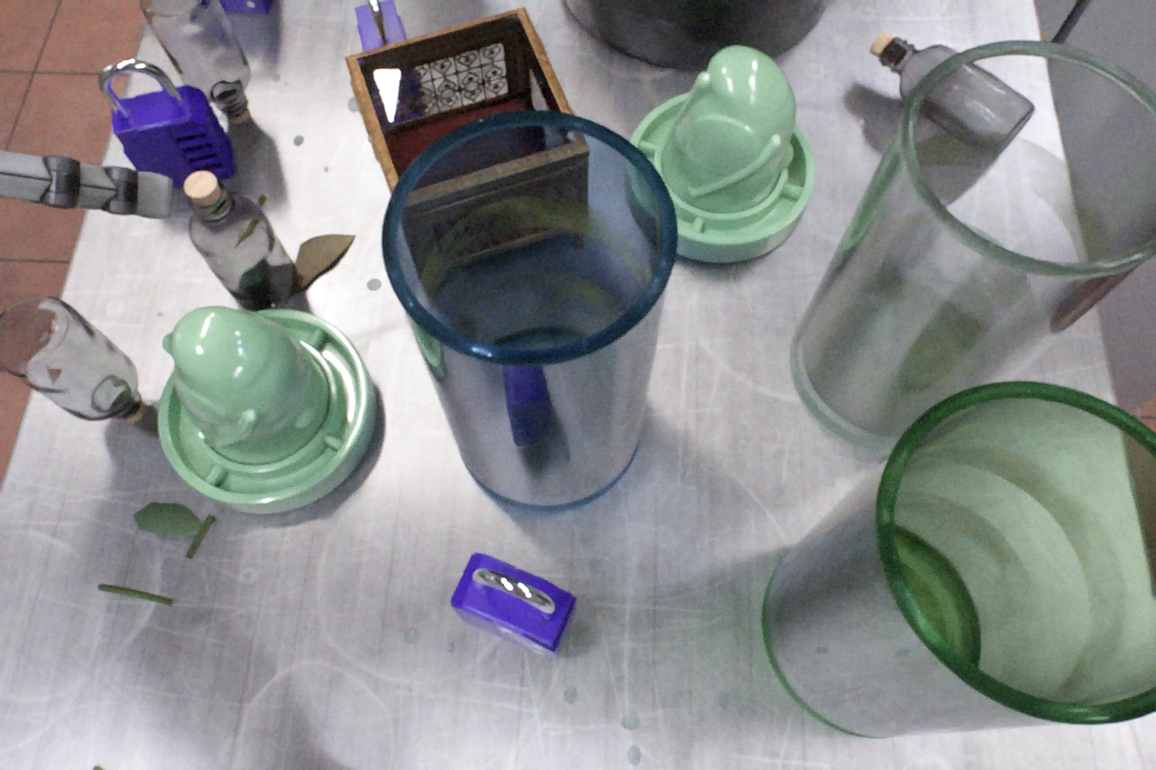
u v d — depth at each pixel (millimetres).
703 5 532
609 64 593
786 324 516
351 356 487
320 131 575
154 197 389
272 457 460
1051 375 502
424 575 462
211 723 435
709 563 463
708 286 527
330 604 457
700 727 432
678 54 574
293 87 589
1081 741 427
